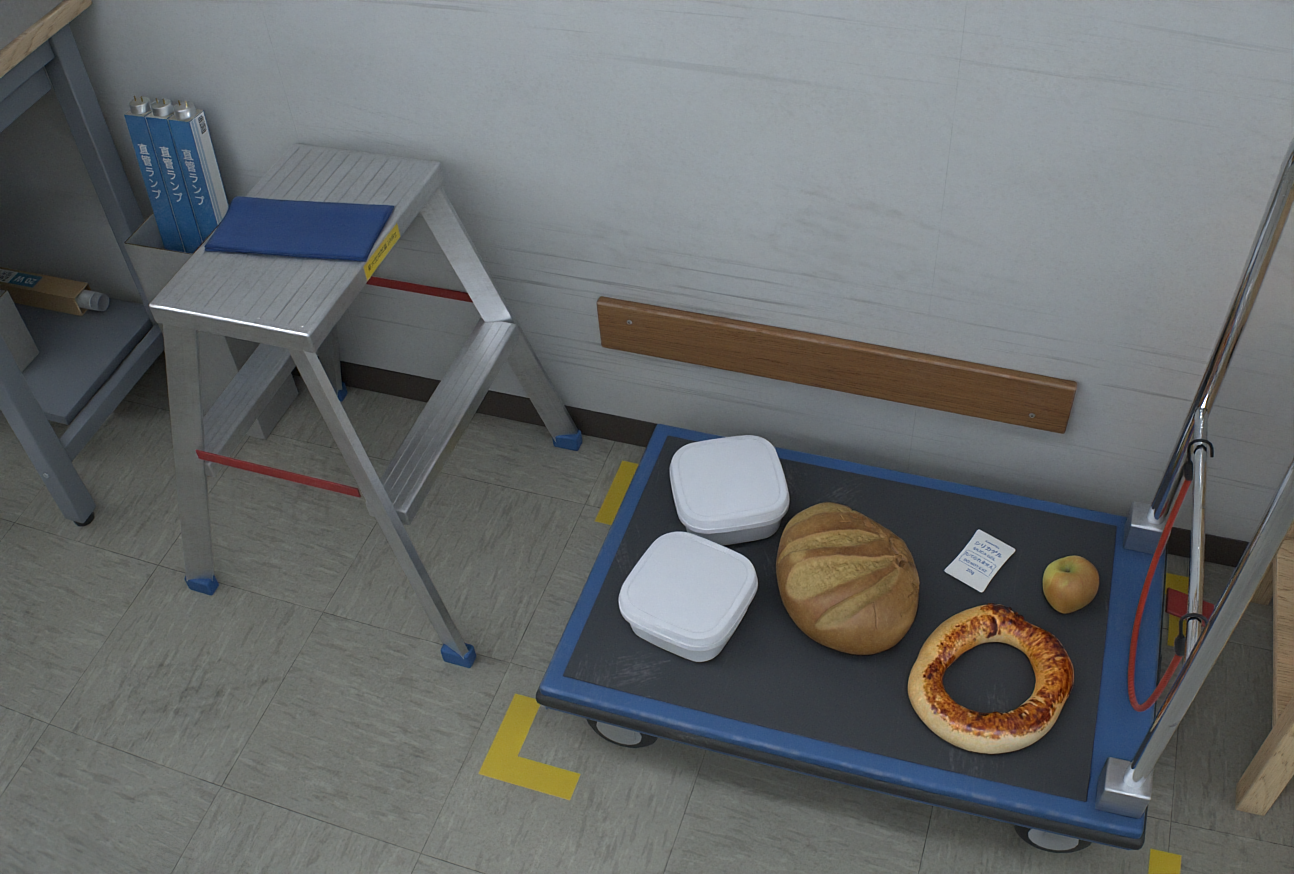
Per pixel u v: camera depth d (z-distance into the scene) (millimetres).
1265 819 1491
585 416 1988
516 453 2001
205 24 1645
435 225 1672
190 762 1629
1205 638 1101
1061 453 1723
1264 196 1339
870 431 1814
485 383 1726
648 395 1909
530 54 1523
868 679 1478
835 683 1477
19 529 1937
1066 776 1372
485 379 1723
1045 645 1456
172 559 1880
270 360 1769
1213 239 1401
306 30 1601
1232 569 1766
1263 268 1243
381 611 1795
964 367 1647
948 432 1765
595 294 1790
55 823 1567
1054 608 1515
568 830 1543
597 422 1989
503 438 2026
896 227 1540
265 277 1455
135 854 1535
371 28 1567
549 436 2024
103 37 1719
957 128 1411
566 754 1620
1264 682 1630
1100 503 1768
